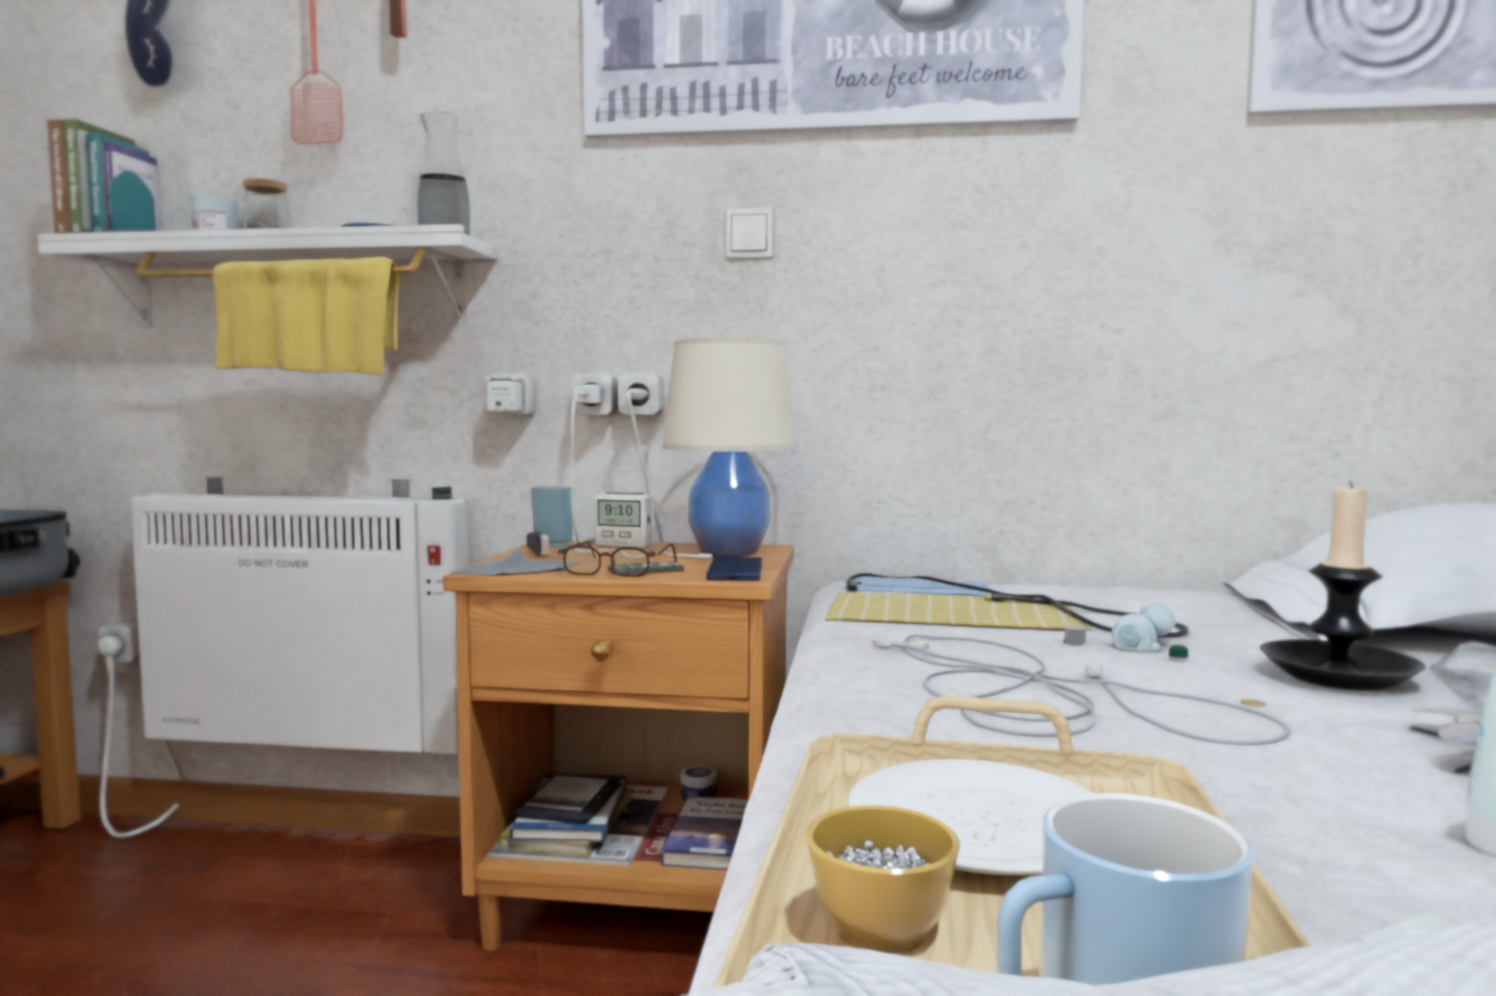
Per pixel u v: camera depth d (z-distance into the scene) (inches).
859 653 43.49
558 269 64.59
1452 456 58.27
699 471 64.61
